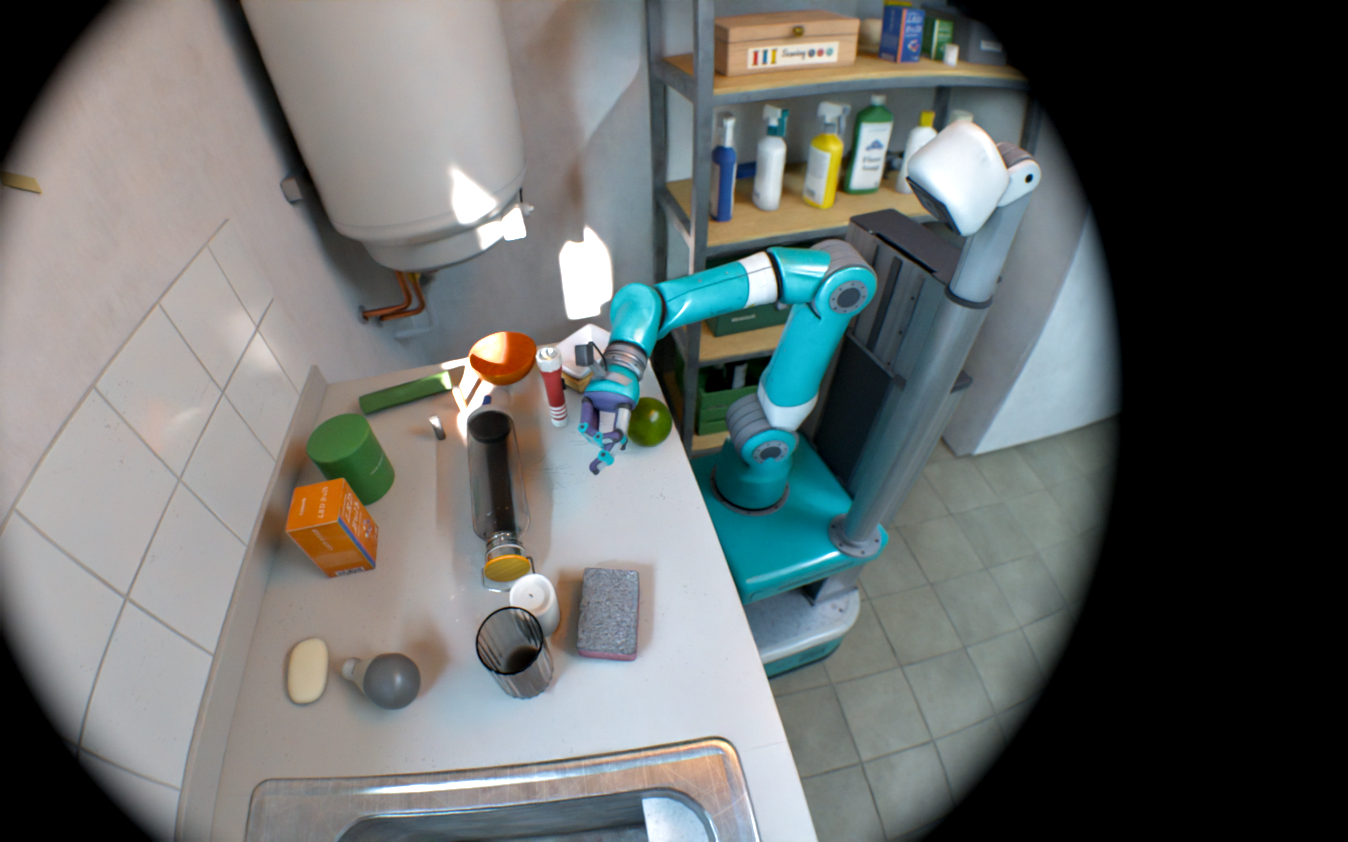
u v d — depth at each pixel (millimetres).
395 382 946
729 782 435
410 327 1689
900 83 952
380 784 476
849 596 1155
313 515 597
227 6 785
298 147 943
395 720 525
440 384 878
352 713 536
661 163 1408
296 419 838
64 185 444
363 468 703
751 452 835
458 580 637
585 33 1200
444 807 456
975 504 1495
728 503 952
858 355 810
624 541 639
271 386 793
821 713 1186
